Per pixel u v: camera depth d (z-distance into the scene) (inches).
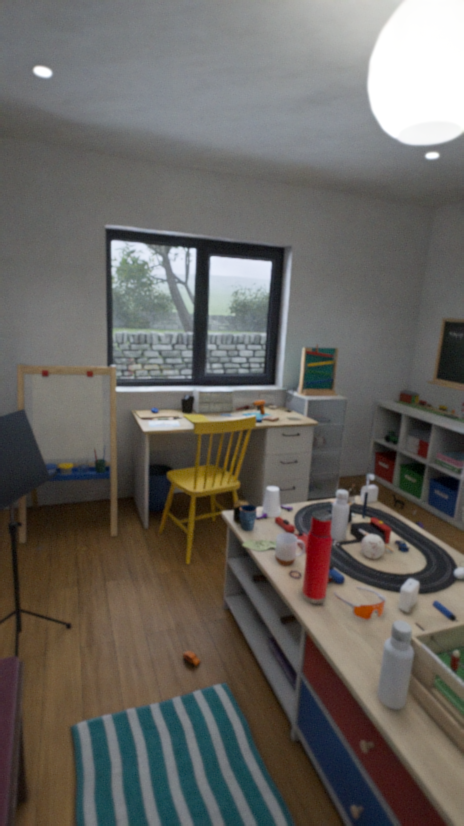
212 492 108.30
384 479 166.03
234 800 56.10
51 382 114.10
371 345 163.10
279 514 87.74
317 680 57.64
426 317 163.89
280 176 131.74
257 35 65.04
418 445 150.74
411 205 155.52
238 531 80.63
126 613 89.43
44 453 114.02
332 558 72.68
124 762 60.08
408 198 148.59
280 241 142.12
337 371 160.61
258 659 75.69
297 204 141.26
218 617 89.63
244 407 144.77
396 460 158.17
